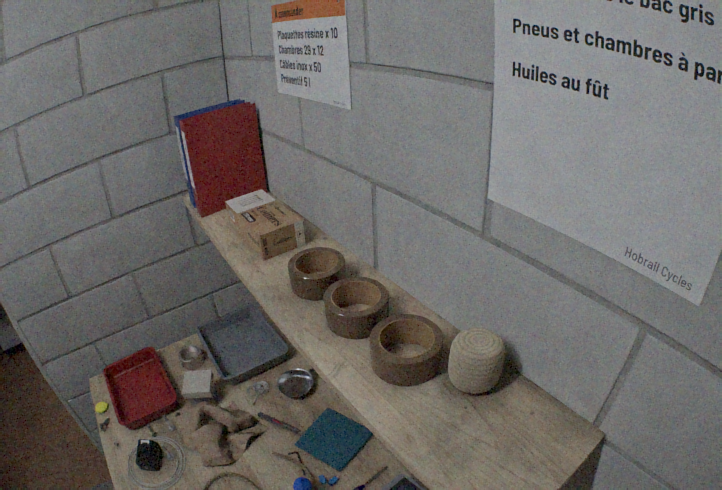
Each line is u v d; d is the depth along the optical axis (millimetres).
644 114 310
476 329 564
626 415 429
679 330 344
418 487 879
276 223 877
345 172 796
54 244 1035
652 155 319
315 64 741
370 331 660
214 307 1509
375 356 577
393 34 550
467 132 515
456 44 469
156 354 1272
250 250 906
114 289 1226
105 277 1190
